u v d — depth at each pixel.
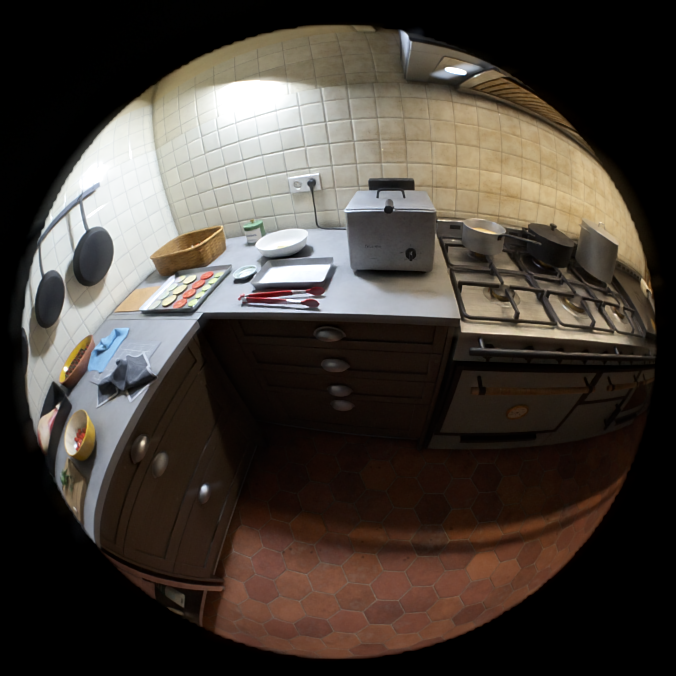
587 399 0.748
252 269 0.972
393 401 1.019
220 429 0.984
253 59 0.598
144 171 0.965
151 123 0.815
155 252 1.136
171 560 0.546
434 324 0.682
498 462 1.144
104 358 0.699
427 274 0.823
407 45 0.271
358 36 0.463
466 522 0.955
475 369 0.758
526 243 1.013
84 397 0.578
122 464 0.497
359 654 0.396
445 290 0.748
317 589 0.804
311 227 1.263
